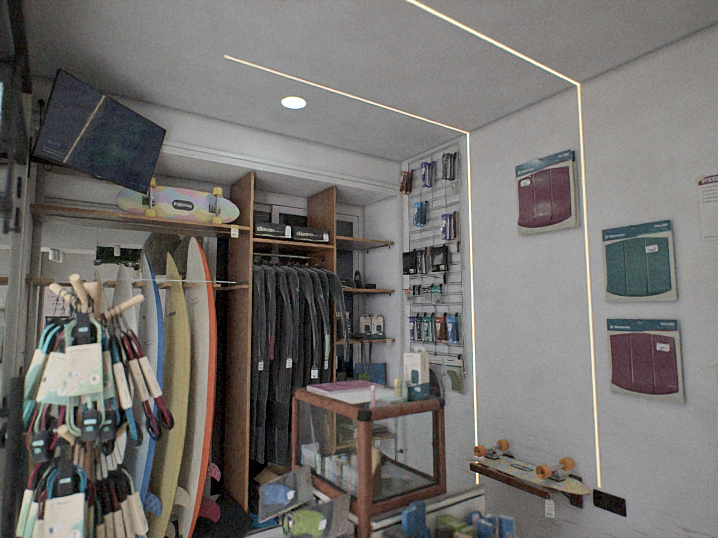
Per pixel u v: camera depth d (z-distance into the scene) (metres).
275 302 3.173
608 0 1.908
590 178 2.527
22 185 2.065
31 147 2.452
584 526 2.461
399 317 3.795
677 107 2.184
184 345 2.902
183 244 4.976
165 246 4.965
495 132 3.102
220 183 3.525
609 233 2.396
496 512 2.944
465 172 3.316
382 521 1.603
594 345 2.462
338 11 1.970
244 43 2.202
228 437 3.334
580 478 2.476
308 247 3.503
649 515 2.200
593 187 2.510
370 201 4.117
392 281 3.888
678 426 2.116
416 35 2.143
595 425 2.435
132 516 1.755
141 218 2.780
